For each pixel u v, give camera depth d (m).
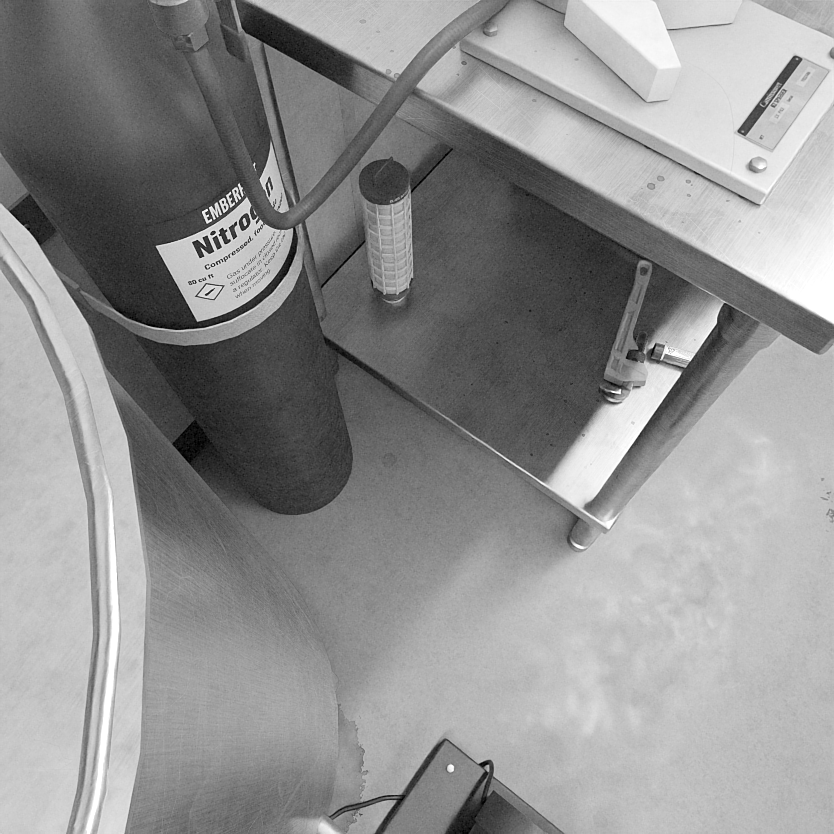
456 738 1.144
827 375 1.388
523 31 0.560
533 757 1.131
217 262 0.625
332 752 0.724
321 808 0.687
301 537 1.275
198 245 0.596
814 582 1.233
